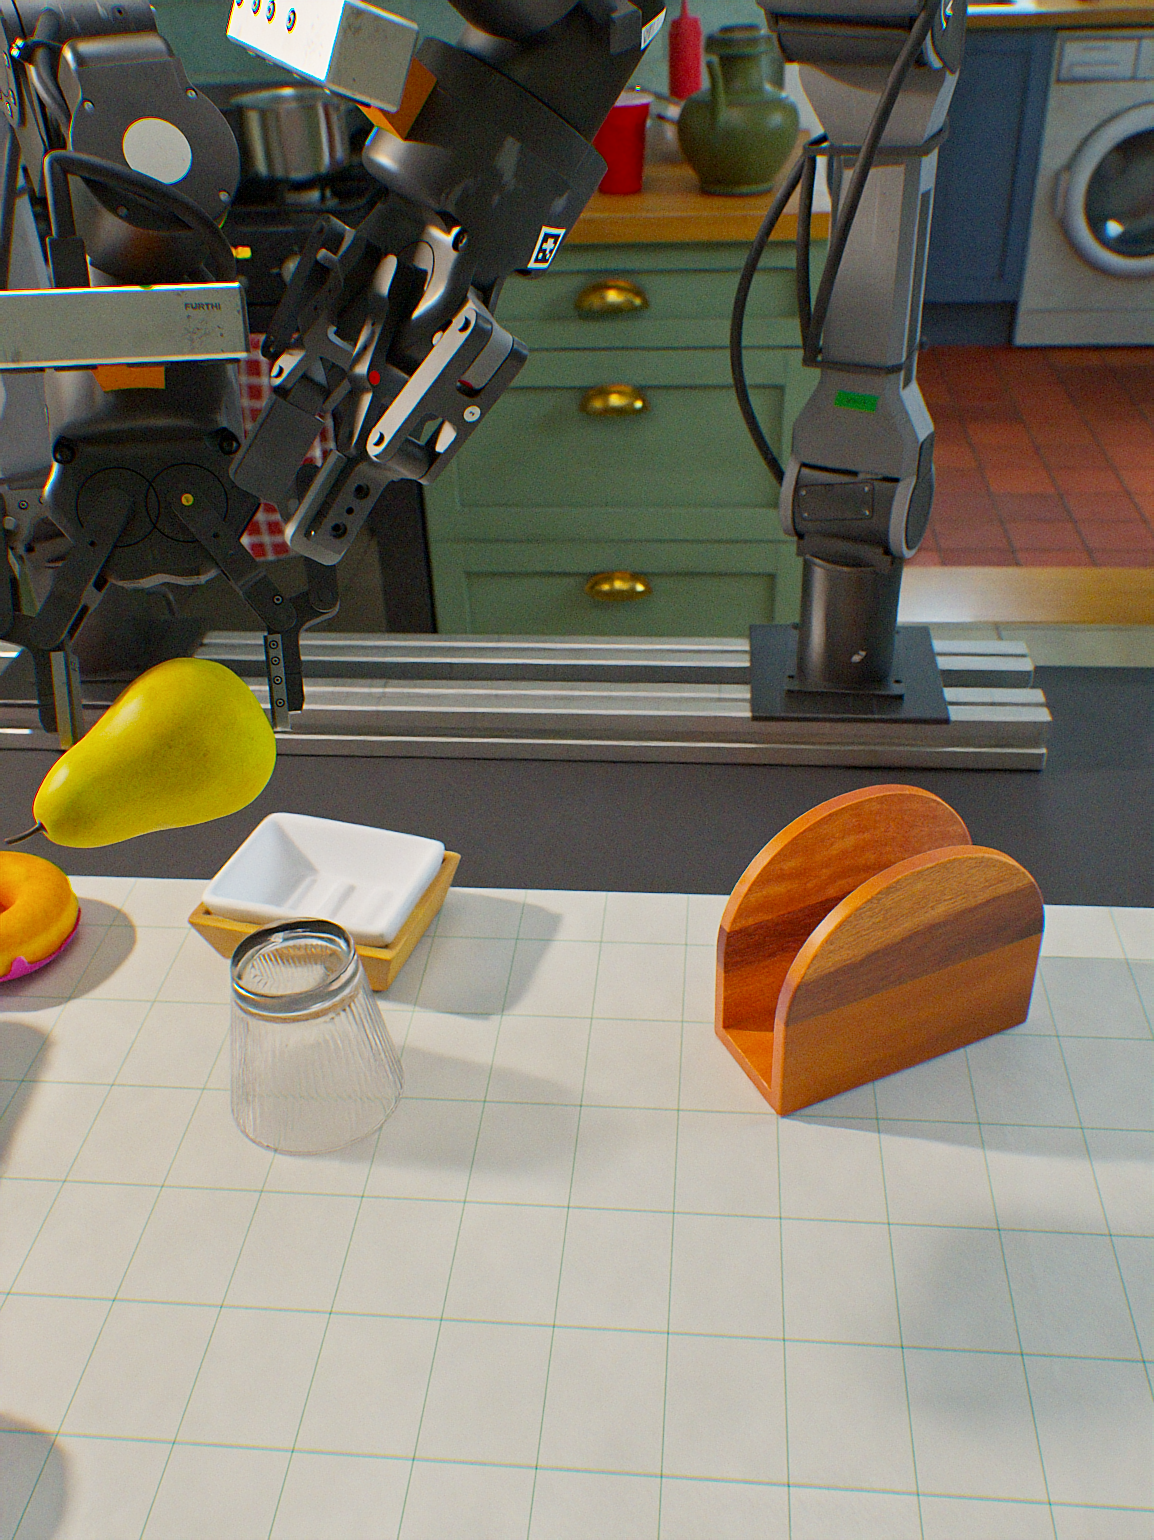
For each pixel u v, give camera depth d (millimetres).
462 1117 698
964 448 3571
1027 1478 536
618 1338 592
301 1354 591
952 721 919
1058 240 4025
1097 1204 640
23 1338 602
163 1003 775
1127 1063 712
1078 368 4056
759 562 2122
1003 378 4006
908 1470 540
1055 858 855
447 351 459
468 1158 676
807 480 881
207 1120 702
